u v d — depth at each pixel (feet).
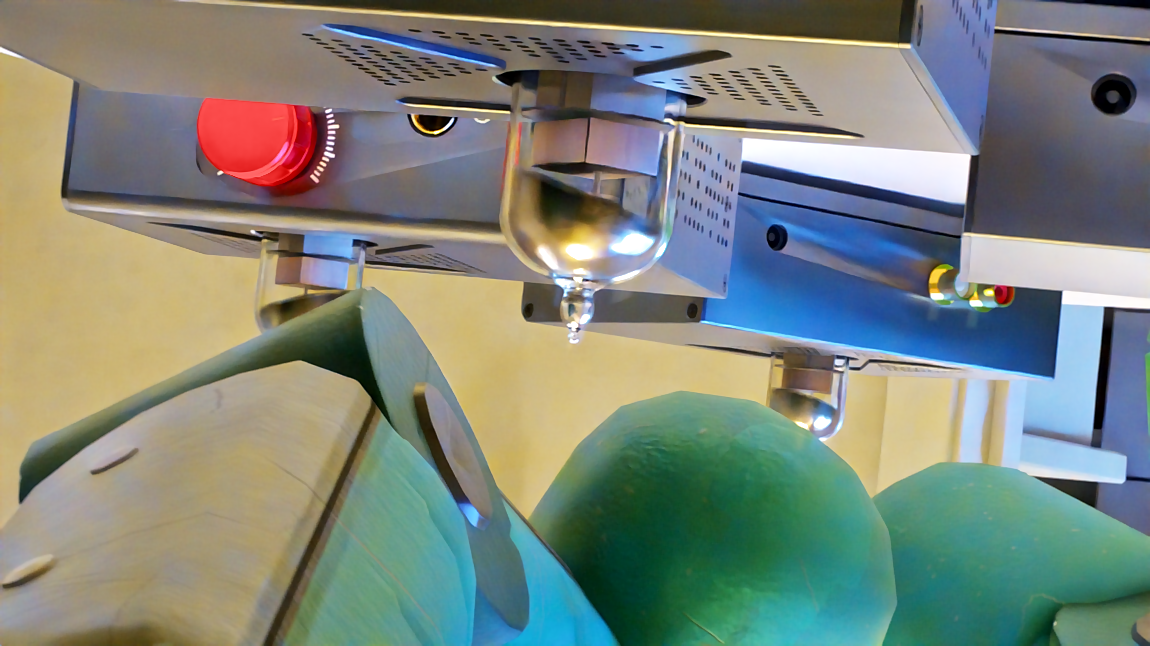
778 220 2.413
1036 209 1.539
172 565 0.327
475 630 0.441
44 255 8.454
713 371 7.141
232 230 2.009
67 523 0.368
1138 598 0.610
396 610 0.368
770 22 1.013
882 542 0.550
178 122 1.931
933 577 0.626
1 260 8.549
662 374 7.223
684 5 1.020
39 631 0.315
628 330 2.537
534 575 0.482
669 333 2.519
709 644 0.529
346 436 0.402
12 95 8.601
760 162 2.403
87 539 0.352
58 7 1.112
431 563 0.397
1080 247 1.539
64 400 8.344
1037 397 8.521
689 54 1.083
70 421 8.322
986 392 6.831
